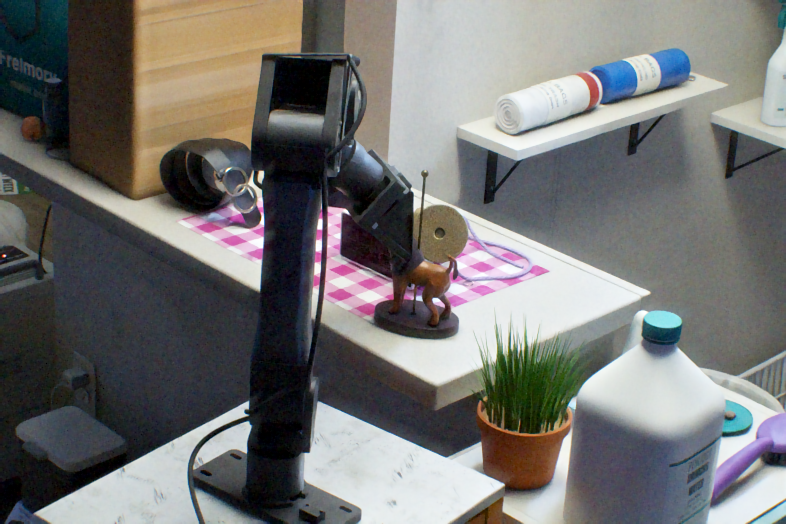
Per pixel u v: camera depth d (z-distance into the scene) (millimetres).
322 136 1727
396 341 2138
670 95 2903
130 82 2431
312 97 1781
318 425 1972
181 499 1810
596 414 1872
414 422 2541
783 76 3116
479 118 2728
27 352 3333
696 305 3404
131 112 2448
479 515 1854
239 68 2545
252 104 2587
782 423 2138
